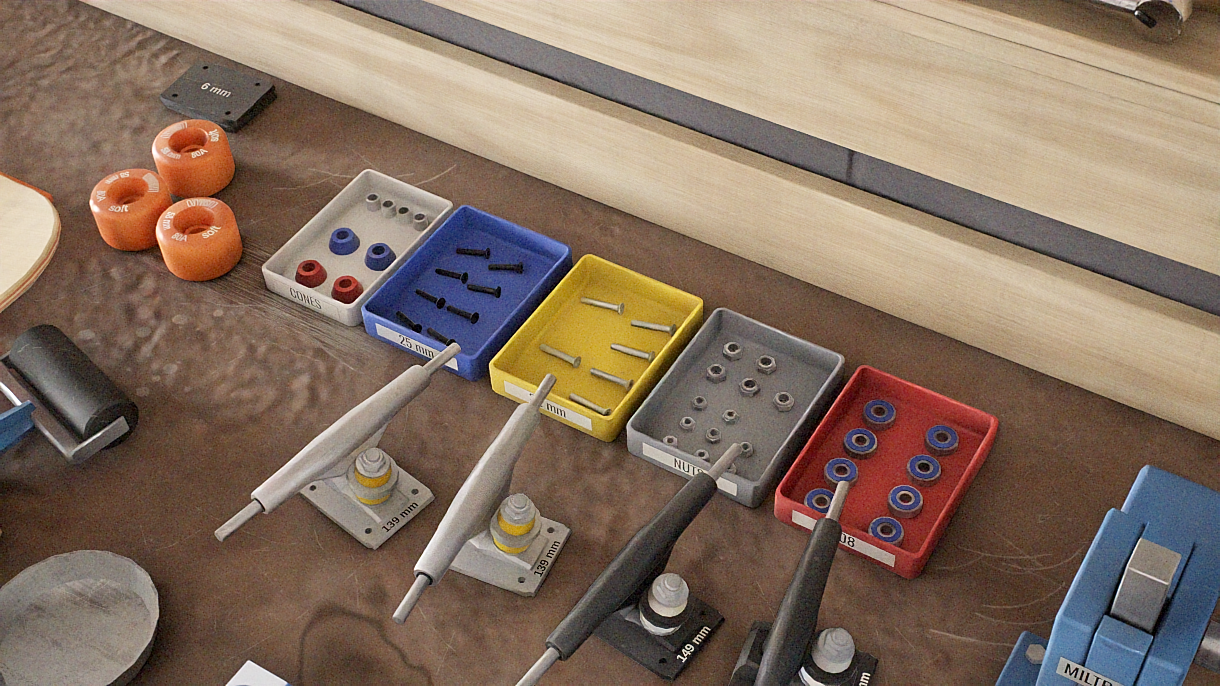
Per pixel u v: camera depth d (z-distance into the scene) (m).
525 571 0.991
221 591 0.995
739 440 1.058
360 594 0.990
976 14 0.834
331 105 1.323
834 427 1.061
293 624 0.977
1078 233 1.025
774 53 1.028
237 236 1.187
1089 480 1.030
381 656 0.959
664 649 0.949
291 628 0.975
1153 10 0.817
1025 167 0.979
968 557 0.993
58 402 1.067
